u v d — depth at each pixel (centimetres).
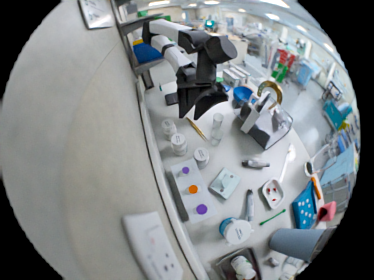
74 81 6.5
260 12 213.1
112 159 11.1
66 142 5.1
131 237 6.6
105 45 14.9
